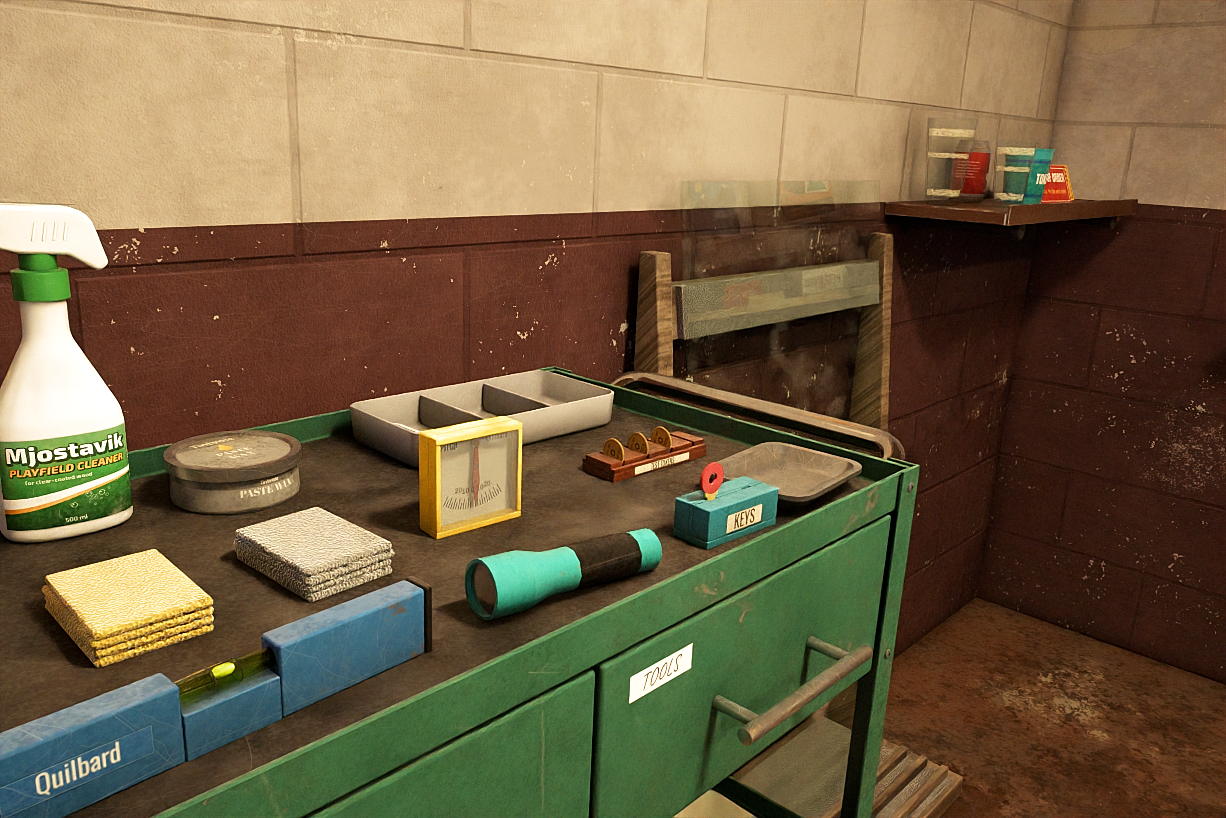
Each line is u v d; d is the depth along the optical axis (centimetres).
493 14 102.0
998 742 194.4
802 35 143.7
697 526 69.1
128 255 80.4
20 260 61.9
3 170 72.5
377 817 45.3
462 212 104.7
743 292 137.2
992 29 190.0
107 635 50.5
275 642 46.4
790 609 71.2
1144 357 219.6
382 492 76.9
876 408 172.7
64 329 63.9
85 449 65.1
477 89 102.6
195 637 54.1
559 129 112.4
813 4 144.0
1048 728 199.9
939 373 207.7
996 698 210.1
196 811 38.1
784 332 158.2
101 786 40.7
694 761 65.8
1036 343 235.5
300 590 59.2
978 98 192.2
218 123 83.4
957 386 216.6
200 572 61.9
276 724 46.7
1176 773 187.1
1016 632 239.5
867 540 78.4
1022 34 200.8
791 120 146.4
